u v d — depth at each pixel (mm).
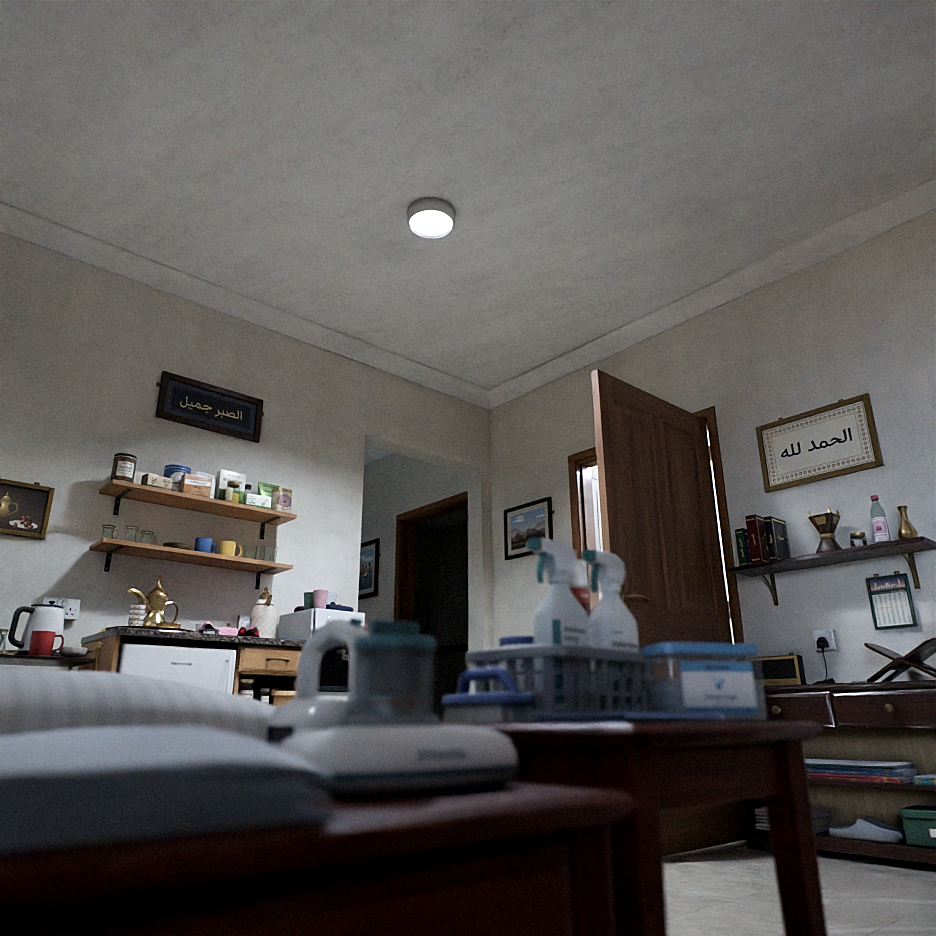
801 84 2810
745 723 869
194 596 3648
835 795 3104
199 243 3731
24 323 3438
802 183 3329
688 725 789
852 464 3361
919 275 3328
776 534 3447
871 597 3171
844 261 3613
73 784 400
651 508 3451
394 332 4593
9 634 2859
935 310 3243
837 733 3150
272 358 4305
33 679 880
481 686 1058
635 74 2763
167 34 2595
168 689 983
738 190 3372
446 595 7950
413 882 520
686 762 816
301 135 3045
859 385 3427
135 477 3523
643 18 2543
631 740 728
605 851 655
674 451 3723
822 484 3459
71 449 3437
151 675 2929
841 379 3498
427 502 5820
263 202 3438
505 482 5166
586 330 4578
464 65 2723
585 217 3549
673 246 3769
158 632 2973
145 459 3657
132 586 3465
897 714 2763
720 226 3617
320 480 4314
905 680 3023
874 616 3145
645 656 1010
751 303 3963
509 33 2597
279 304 4280
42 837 386
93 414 3544
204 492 3603
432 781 649
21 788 383
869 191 3381
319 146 3104
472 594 5026
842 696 2922
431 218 3479
